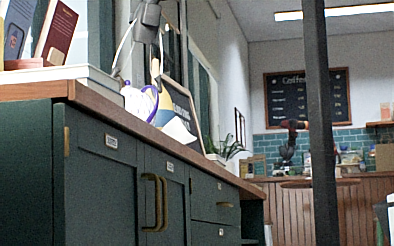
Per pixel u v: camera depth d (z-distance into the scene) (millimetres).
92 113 1352
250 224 3982
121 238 1479
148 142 1742
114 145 1442
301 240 7252
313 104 1616
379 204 2496
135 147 1596
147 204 1661
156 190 1608
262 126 9784
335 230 1577
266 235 5630
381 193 7176
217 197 2580
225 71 7847
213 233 2457
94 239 1320
